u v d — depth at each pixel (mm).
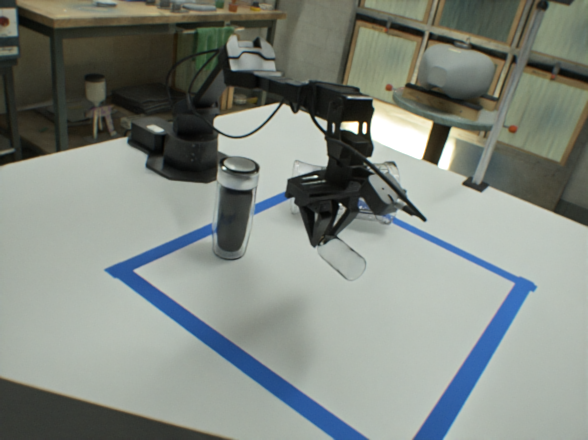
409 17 3169
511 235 1168
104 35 2255
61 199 976
